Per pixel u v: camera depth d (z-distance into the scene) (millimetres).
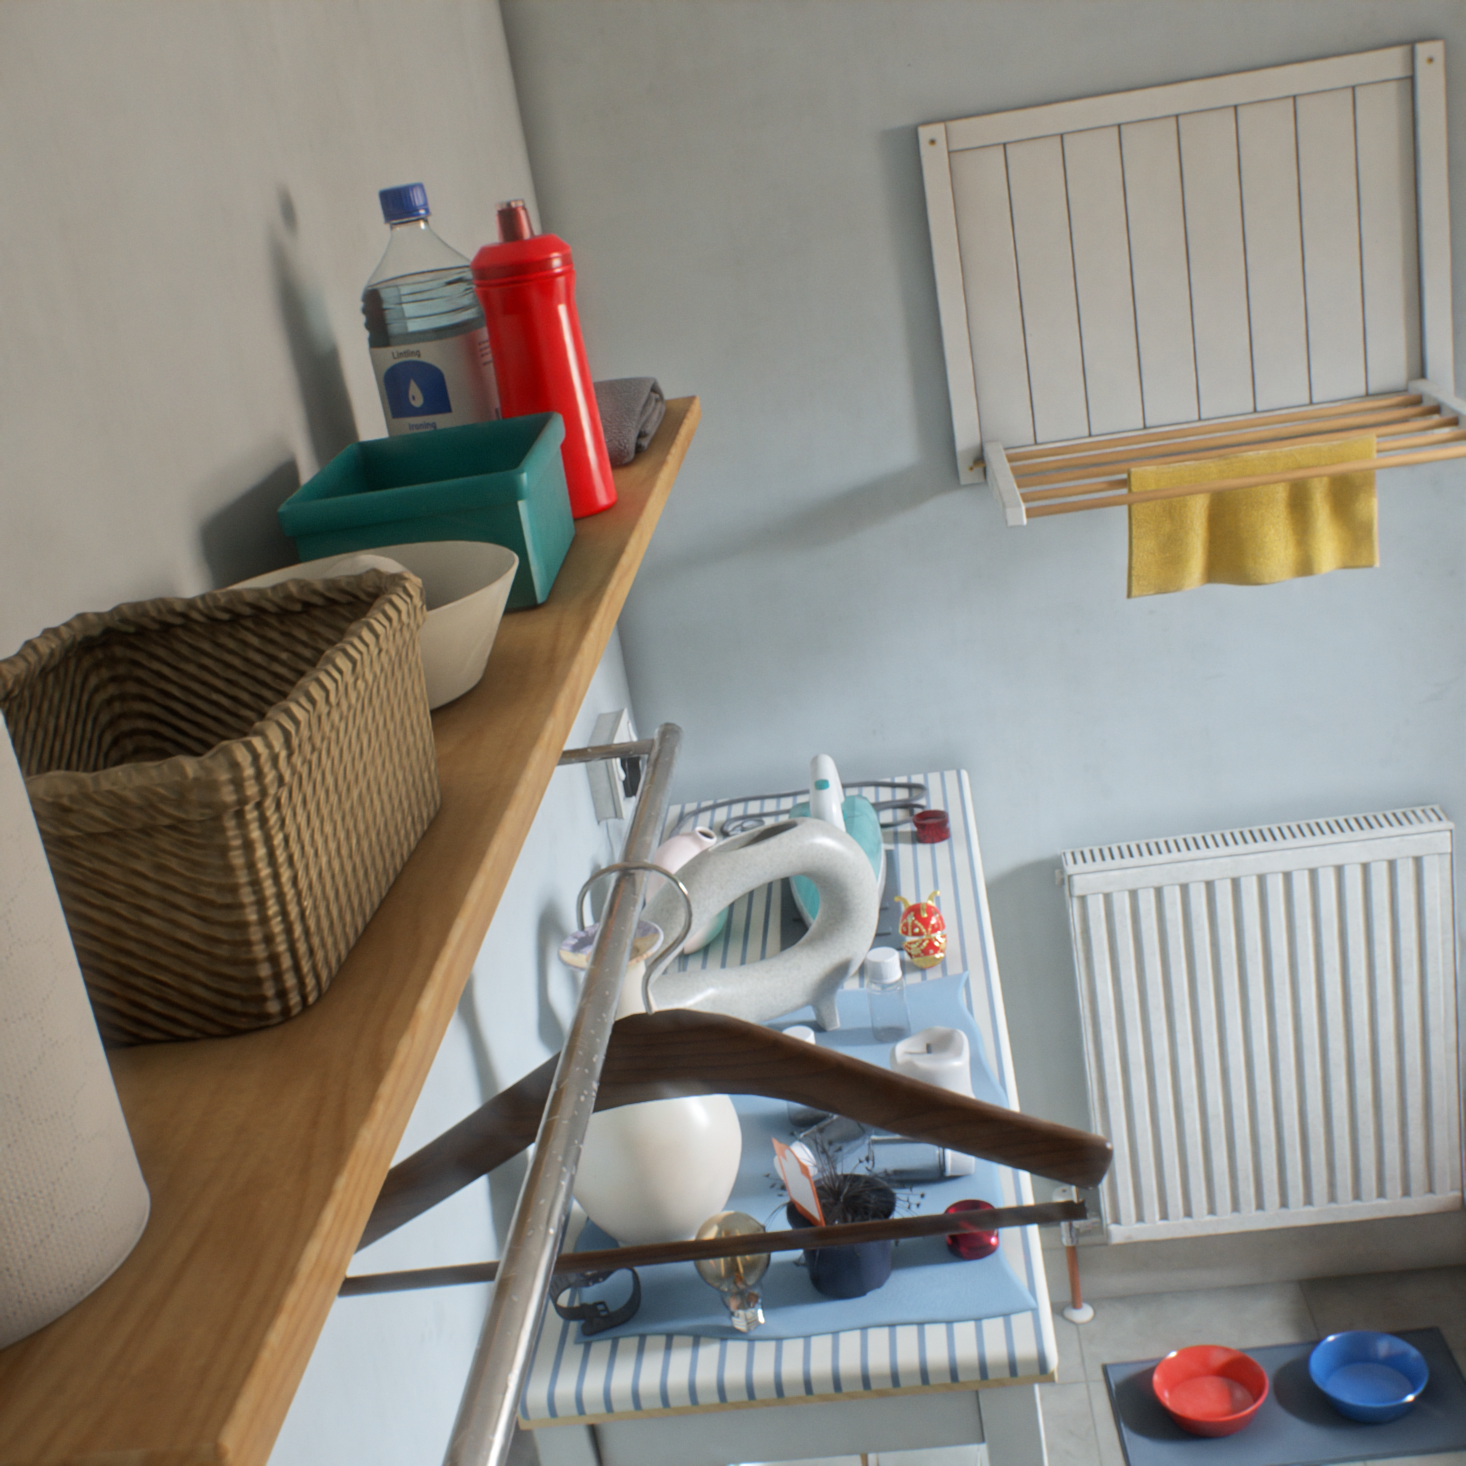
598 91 2265
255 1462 455
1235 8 2188
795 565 2456
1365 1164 2611
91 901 622
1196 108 2217
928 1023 1872
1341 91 2205
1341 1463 2417
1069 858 2519
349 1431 1144
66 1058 502
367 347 1488
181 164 1137
